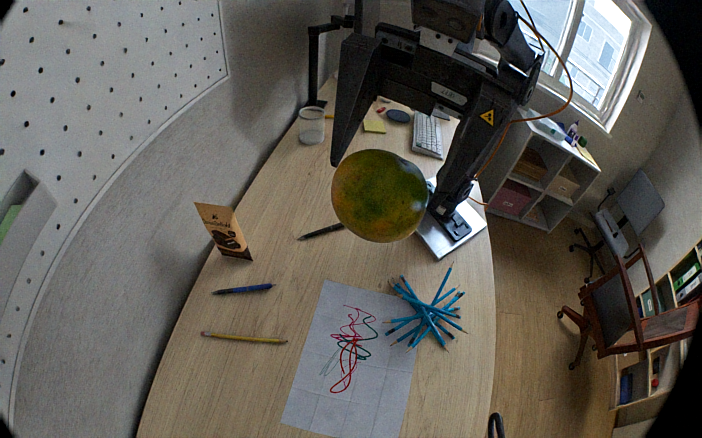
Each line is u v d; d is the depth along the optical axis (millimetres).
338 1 960
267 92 639
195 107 380
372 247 541
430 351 401
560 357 892
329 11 892
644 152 716
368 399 348
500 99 125
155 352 371
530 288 1219
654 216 615
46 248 133
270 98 670
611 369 677
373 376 374
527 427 670
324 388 360
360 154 175
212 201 528
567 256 1369
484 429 284
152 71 231
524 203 1435
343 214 176
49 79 89
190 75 308
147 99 244
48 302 141
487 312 444
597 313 689
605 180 1170
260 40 498
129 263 302
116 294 274
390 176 159
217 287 464
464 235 541
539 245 1434
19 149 80
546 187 1224
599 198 1322
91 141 177
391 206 158
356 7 415
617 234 915
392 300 467
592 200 1382
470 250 543
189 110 367
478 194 667
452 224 560
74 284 190
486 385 344
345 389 359
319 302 460
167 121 295
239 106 526
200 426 287
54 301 152
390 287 484
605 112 877
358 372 379
